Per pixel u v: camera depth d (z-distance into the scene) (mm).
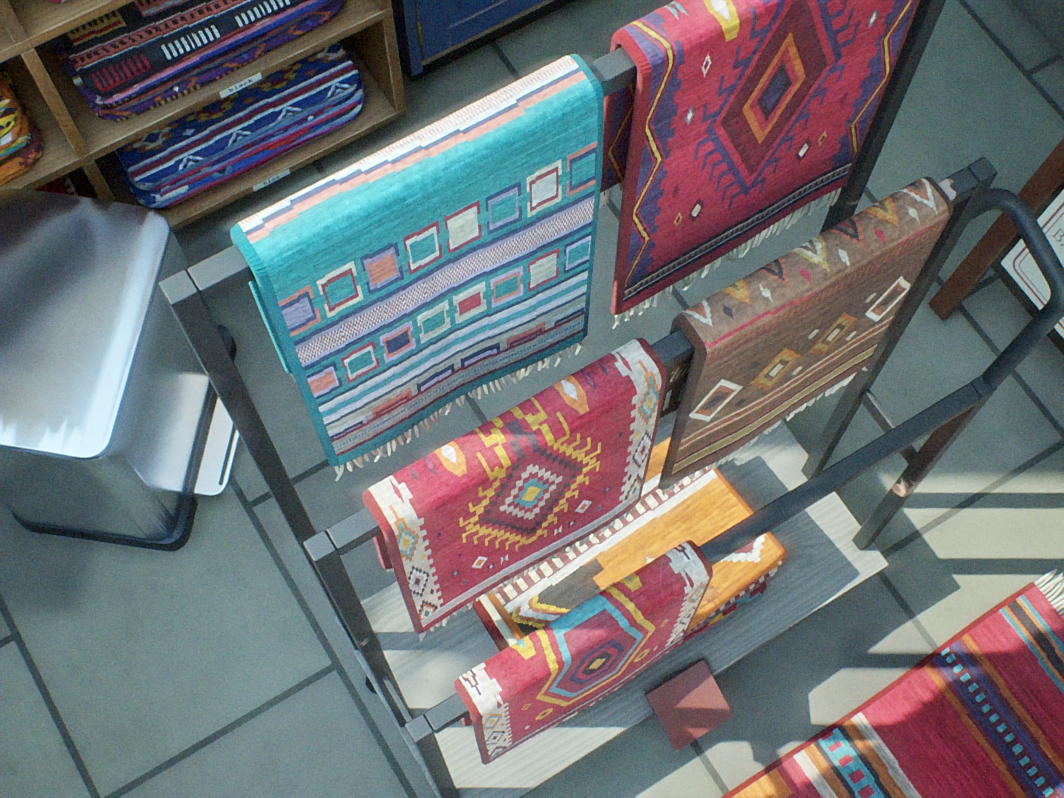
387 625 2010
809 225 2413
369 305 1079
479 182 1022
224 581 2170
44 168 2026
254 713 2095
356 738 2082
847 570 2046
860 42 1180
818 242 1262
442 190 1002
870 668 2127
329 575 1208
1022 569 2187
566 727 1958
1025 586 2174
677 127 1116
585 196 1128
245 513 2211
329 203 974
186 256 2381
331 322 1070
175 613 2150
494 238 1110
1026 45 2556
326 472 2238
